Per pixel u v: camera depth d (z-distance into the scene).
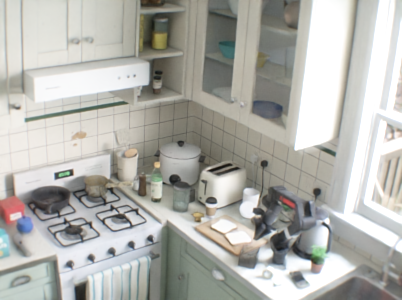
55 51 2.452
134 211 2.929
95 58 2.597
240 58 2.600
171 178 3.174
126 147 3.228
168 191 3.145
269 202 2.469
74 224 2.778
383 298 2.359
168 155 3.137
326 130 2.523
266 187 3.108
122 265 2.691
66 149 3.039
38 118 2.859
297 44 2.289
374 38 2.302
